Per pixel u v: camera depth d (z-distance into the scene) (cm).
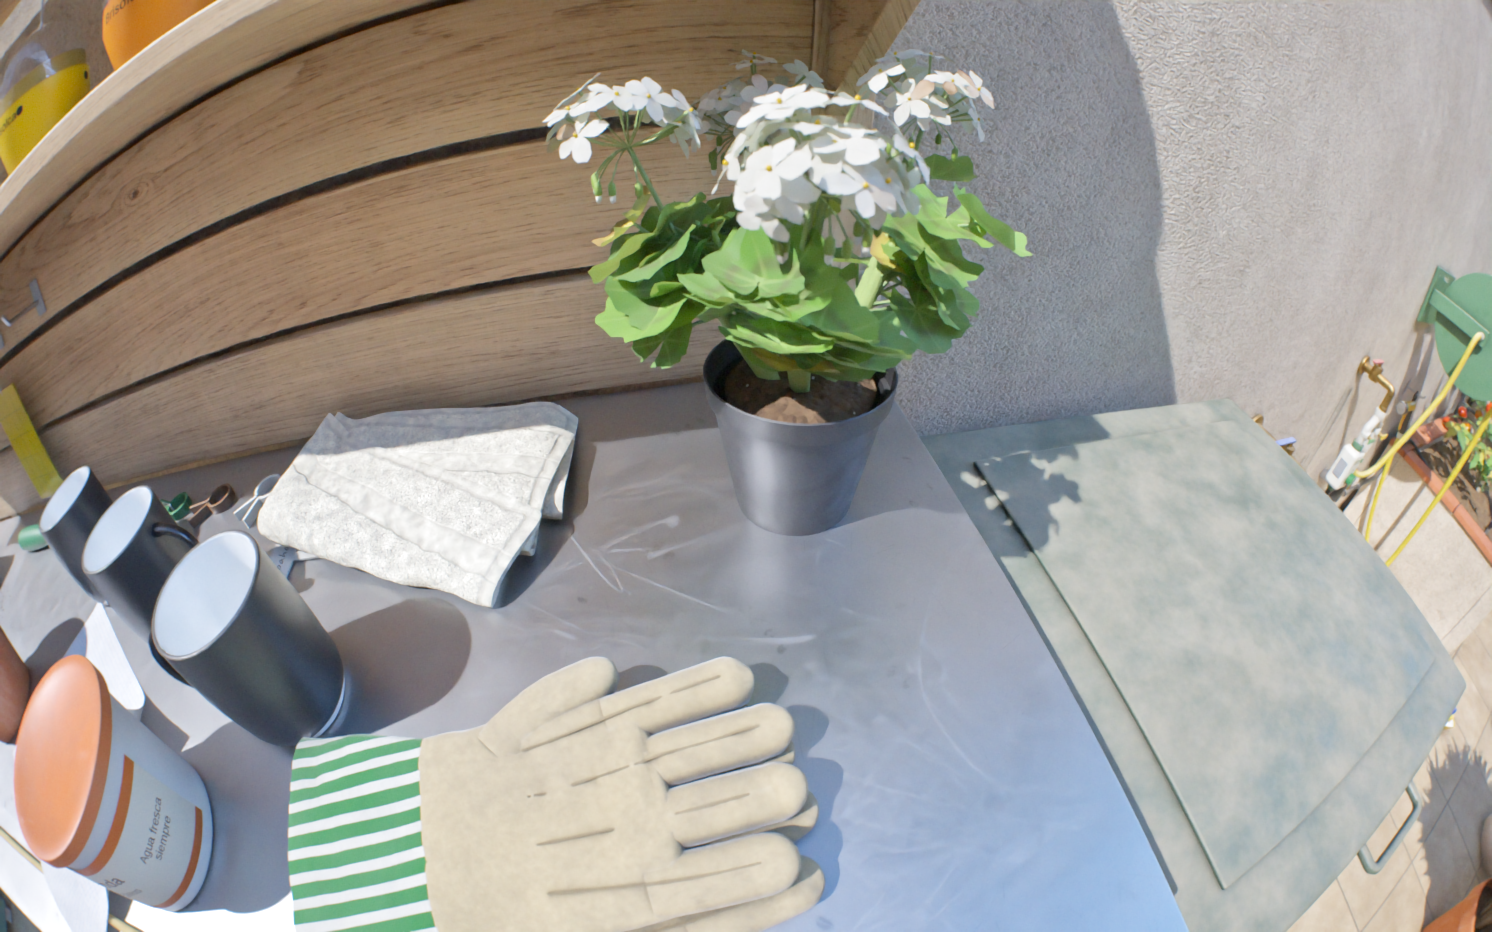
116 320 24.4
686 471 39.6
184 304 27.7
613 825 18.8
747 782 20.8
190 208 23.5
